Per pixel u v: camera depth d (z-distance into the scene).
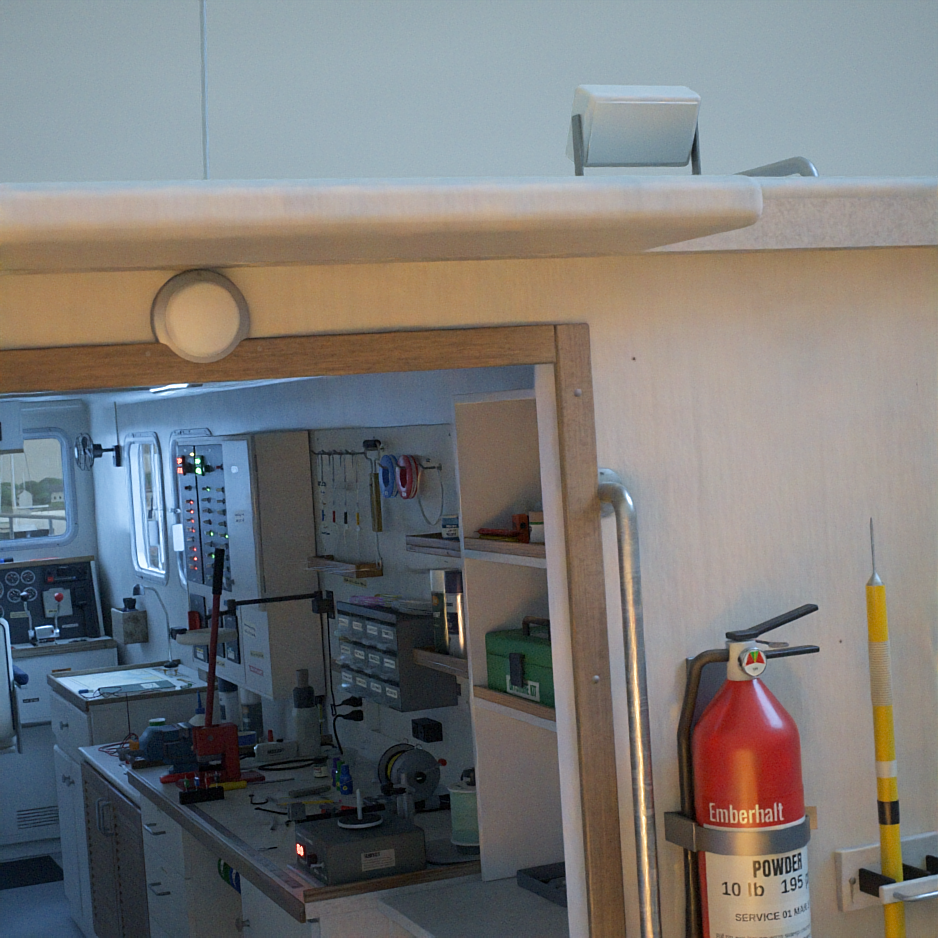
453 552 3.803
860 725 2.250
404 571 4.436
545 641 3.246
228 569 5.410
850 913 2.247
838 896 2.233
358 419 4.710
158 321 1.885
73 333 1.864
